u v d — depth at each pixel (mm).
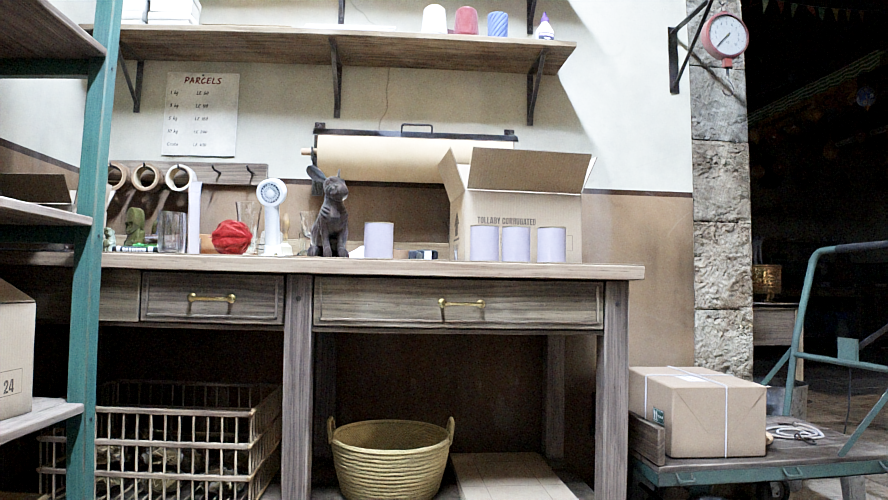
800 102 6074
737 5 2180
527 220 1544
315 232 1384
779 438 1680
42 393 1649
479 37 1812
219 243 1342
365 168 1821
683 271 2074
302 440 1310
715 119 2133
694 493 1497
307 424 1315
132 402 1896
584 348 2025
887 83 4885
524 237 1398
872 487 2081
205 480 1354
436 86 2060
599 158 2084
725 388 1499
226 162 1961
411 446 1694
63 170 1749
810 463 1459
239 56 1955
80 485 1151
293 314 1331
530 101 2073
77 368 1170
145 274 1313
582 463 1993
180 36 1788
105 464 1449
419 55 1934
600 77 2109
